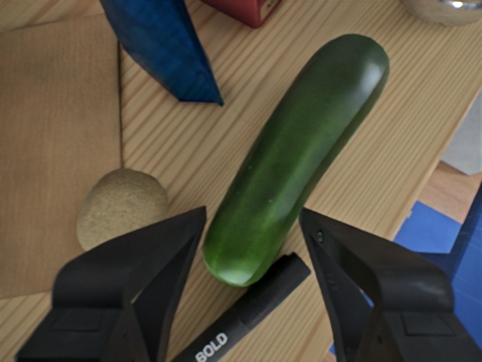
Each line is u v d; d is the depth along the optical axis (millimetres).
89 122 188
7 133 190
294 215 133
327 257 117
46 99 196
